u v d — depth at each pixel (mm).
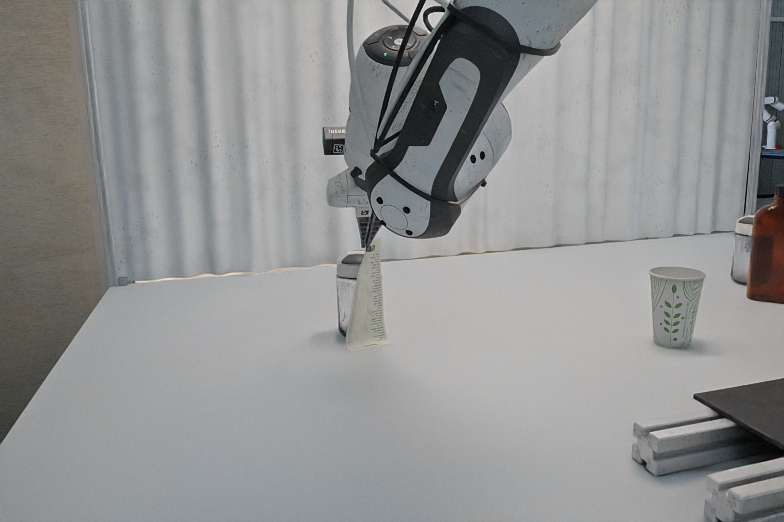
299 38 1435
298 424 729
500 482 598
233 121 1437
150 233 1435
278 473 626
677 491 570
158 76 1380
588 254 1588
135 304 1257
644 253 1579
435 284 1341
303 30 1435
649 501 557
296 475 621
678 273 961
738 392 664
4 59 1877
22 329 2048
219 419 747
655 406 742
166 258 1468
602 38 1630
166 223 1451
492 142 627
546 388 805
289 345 995
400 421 729
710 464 611
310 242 1536
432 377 852
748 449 619
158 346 1007
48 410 781
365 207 833
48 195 1986
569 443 665
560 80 1623
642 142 1709
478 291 1275
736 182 1822
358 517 551
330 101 1480
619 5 1625
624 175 1716
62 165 1979
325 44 1455
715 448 611
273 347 988
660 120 1719
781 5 8811
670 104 1705
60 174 1983
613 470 610
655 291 926
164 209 1443
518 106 1615
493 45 450
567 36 1609
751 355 887
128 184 1412
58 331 2077
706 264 1442
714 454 608
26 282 2022
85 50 1300
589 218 1736
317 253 1556
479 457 644
